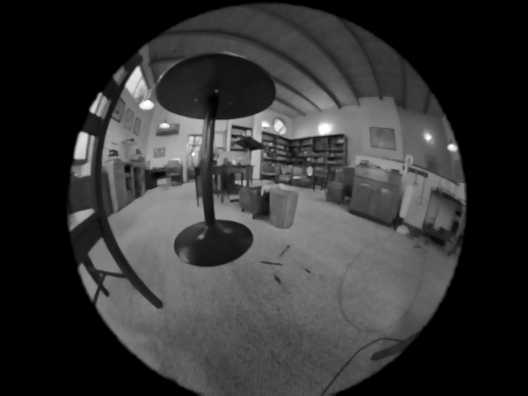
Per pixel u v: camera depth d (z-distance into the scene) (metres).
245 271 0.548
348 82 1.691
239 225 1.008
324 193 3.168
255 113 0.807
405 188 0.741
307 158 5.651
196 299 0.326
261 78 0.360
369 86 1.383
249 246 0.751
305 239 0.880
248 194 1.168
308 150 5.515
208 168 0.649
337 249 0.729
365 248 0.688
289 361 0.115
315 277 0.503
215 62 0.197
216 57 0.168
